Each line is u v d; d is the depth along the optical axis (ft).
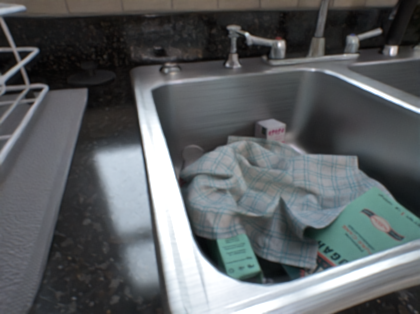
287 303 0.479
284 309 0.470
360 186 1.366
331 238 1.110
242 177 1.392
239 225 1.067
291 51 2.205
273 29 2.058
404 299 0.500
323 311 0.471
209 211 1.081
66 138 0.976
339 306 0.479
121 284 0.522
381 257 0.563
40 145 0.934
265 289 0.507
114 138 1.009
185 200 1.403
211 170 1.303
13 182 0.761
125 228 0.641
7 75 0.830
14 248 0.573
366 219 1.104
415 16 2.396
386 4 2.297
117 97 1.367
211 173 1.296
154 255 0.578
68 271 0.544
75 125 1.062
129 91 1.442
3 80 0.798
